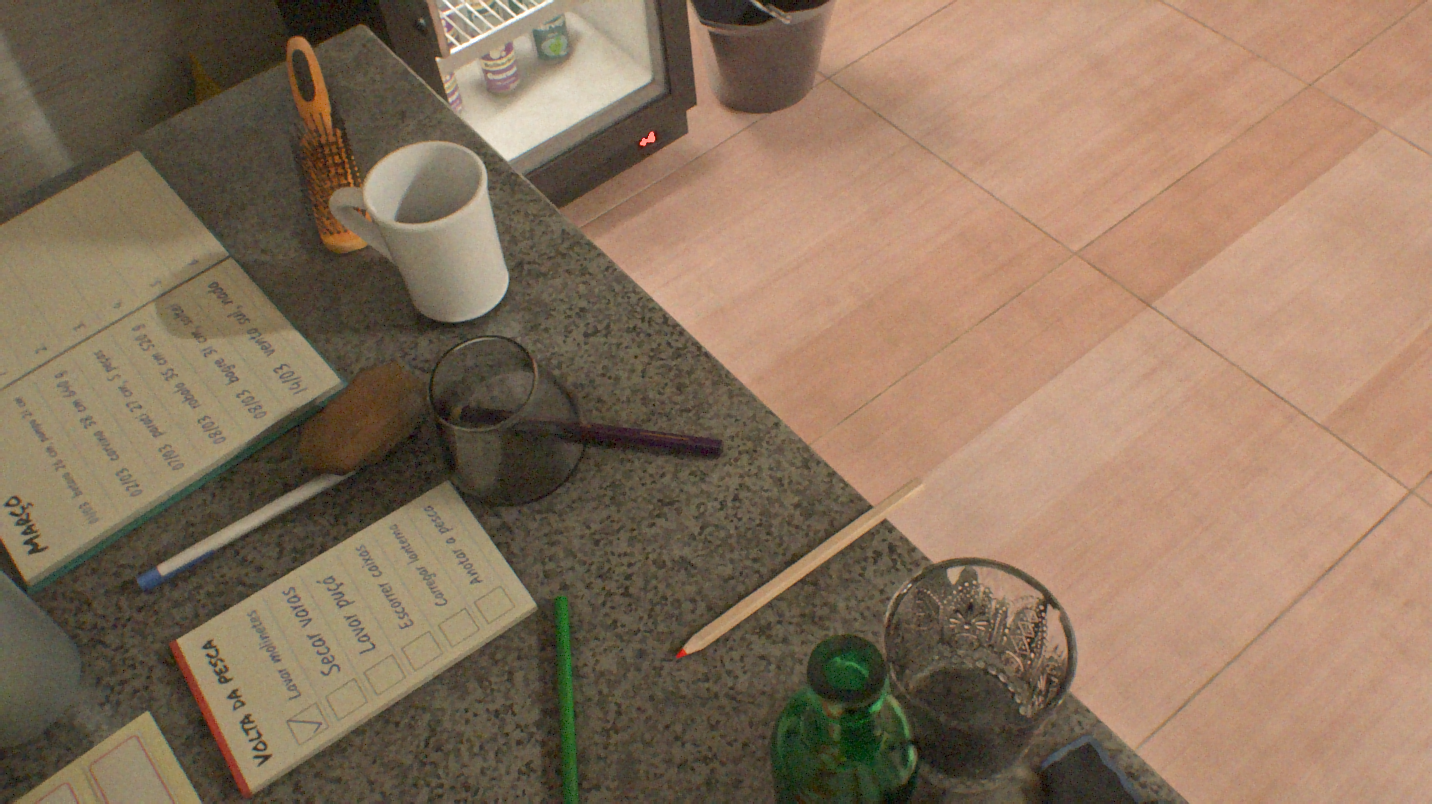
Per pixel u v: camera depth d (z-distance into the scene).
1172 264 2.002
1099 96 2.247
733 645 0.676
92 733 0.671
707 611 0.689
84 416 0.790
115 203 0.905
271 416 0.780
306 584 0.710
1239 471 1.767
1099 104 2.235
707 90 2.333
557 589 0.704
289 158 0.935
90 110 2.014
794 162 2.202
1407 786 1.491
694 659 0.673
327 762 0.653
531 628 0.690
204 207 0.910
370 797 0.640
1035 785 0.621
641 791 0.632
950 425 1.845
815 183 2.168
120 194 0.911
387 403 0.740
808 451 0.748
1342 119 2.171
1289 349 1.887
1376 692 1.563
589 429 0.757
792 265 2.057
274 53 2.162
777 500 0.729
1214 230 2.039
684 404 0.775
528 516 0.734
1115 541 1.713
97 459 0.769
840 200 2.139
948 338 1.943
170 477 0.757
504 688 0.670
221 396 0.792
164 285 0.853
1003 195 2.119
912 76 2.316
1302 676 1.583
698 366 0.793
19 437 0.783
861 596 0.688
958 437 1.831
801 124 2.260
